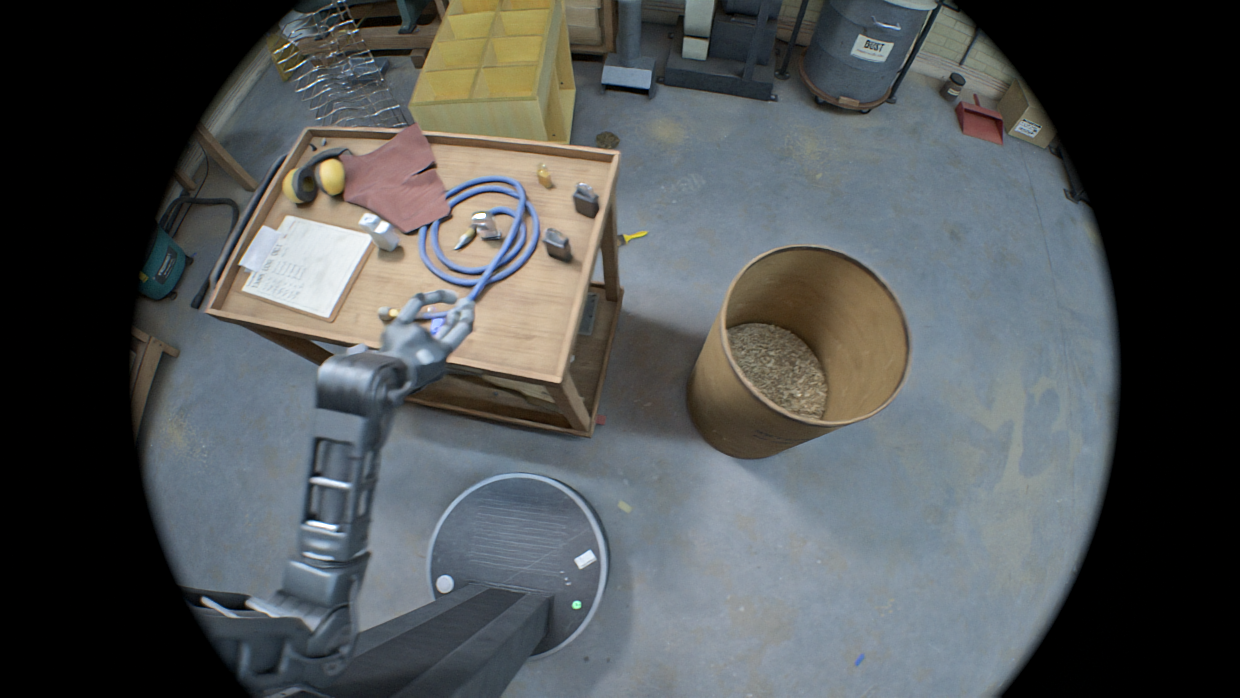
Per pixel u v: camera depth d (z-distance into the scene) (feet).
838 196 6.145
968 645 4.277
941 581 4.522
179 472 4.992
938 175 6.295
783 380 4.578
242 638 0.869
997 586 4.465
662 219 6.037
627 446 5.069
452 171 3.216
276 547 4.724
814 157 6.375
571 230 3.026
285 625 1.038
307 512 1.322
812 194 6.155
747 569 4.636
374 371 1.351
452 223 3.064
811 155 6.390
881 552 4.650
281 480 4.976
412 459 5.052
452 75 4.703
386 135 3.289
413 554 4.718
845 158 6.375
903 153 6.426
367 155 3.275
